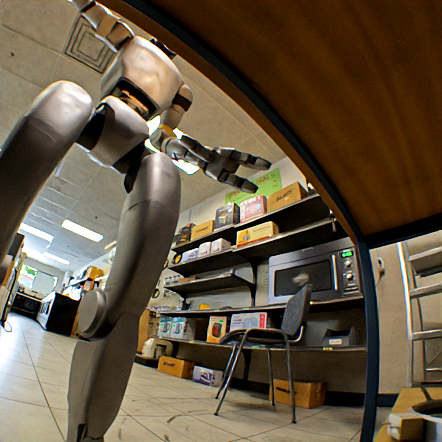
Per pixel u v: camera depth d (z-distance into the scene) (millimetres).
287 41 326
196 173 3532
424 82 260
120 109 427
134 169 481
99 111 408
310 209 1979
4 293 1364
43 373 1091
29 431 442
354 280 1282
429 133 344
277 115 465
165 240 386
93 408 281
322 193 670
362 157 498
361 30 248
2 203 234
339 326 1551
